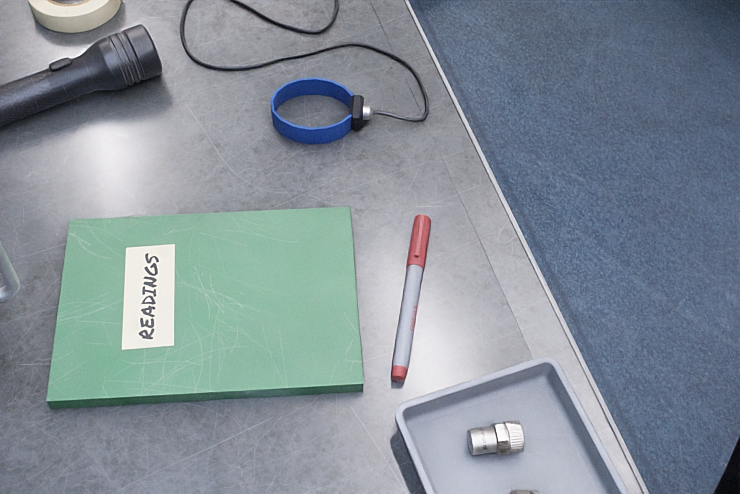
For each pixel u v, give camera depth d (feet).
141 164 2.530
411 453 2.010
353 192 2.492
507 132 6.350
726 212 6.008
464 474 2.047
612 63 6.740
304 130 2.542
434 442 2.087
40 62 2.736
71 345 2.174
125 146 2.565
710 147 6.313
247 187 2.494
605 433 2.118
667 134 6.370
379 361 2.212
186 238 2.350
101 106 2.645
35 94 2.543
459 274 2.354
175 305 2.240
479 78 6.628
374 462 2.072
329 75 2.731
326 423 2.121
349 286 2.280
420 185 2.510
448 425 2.111
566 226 5.919
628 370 5.358
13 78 2.698
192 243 2.342
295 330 2.209
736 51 6.836
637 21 6.993
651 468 5.031
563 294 5.635
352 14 2.878
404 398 2.160
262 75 2.726
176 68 2.734
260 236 2.358
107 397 2.103
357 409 2.142
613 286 5.675
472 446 2.034
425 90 2.693
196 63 2.747
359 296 2.311
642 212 5.994
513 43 6.834
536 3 7.081
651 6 7.089
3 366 2.184
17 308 2.272
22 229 2.403
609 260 5.781
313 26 2.845
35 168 2.515
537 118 6.427
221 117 2.631
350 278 2.293
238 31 2.826
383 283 2.334
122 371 2.139
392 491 2.036
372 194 2.490
